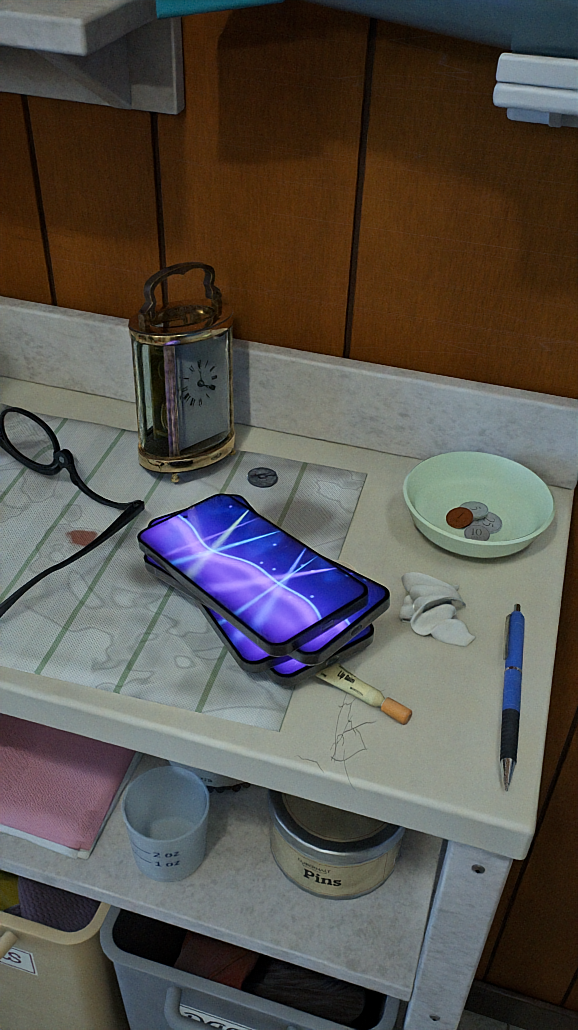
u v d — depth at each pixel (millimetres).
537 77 453
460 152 607
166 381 640
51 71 638
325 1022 718
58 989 843
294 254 685
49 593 604
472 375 702
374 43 586
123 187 693
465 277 657
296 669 538
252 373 724
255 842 751
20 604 595
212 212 684
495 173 608
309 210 661
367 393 704
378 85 597
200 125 647
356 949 687
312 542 647
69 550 635
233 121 639
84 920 902
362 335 709
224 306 671
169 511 669
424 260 658
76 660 560
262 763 515
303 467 714
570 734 913
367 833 682
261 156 648
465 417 691
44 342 766
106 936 764
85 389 784
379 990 679
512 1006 1237
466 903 561
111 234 720
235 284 715
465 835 500
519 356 681
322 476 706
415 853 747
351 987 941
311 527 659
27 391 788
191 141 656
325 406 722
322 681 554
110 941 761
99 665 557
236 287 716
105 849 743
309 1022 717
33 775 770
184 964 925
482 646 579
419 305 680
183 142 658
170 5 511
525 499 669
